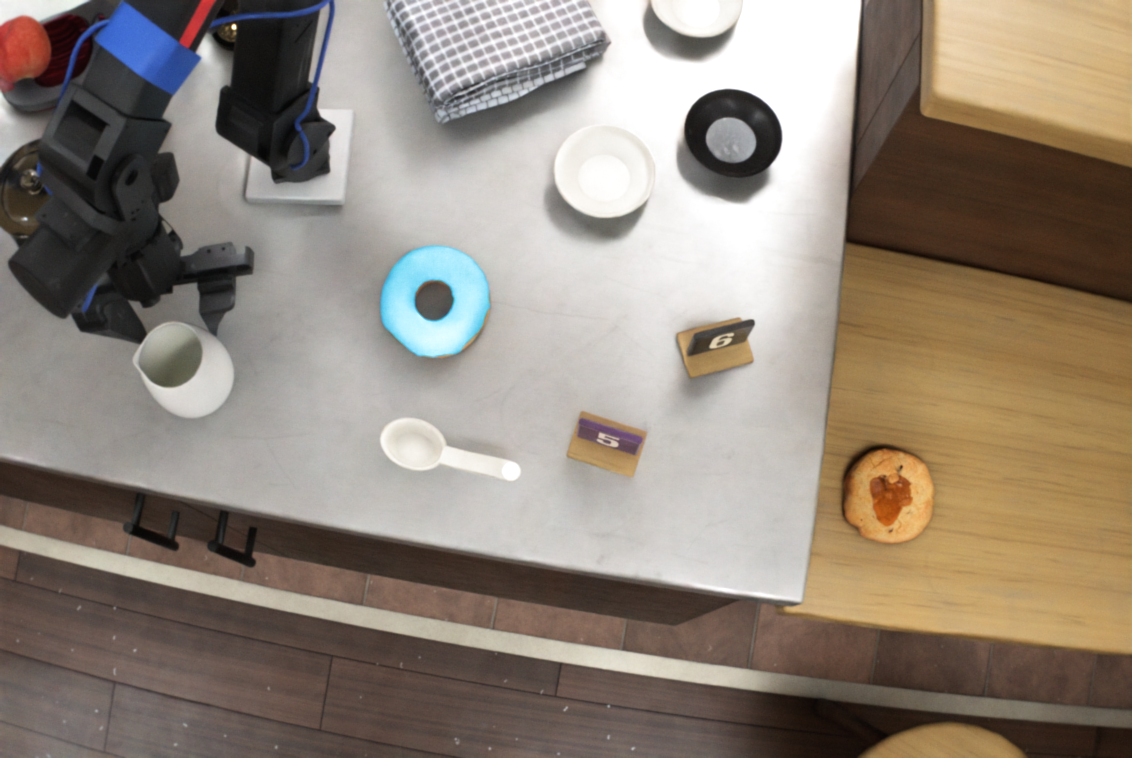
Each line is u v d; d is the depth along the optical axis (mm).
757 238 1094
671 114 1121
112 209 788
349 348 1065
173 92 776
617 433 987
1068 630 1122
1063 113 836
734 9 1130
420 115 1118
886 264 1206
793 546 1030
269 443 1045
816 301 1081
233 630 1837
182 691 1812
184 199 1096
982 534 1144
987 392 1177
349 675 1825
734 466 1045
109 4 1097
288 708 1811
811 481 1043
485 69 1054
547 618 1850
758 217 1098
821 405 1059
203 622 1839
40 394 1051
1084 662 1837
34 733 1788
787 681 1828
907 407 1172
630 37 1140
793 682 1828
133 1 731
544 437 1049
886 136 982
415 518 1032
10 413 1047
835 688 1826
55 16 1123
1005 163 976
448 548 1030
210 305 928
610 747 1805
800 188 1106
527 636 1841
